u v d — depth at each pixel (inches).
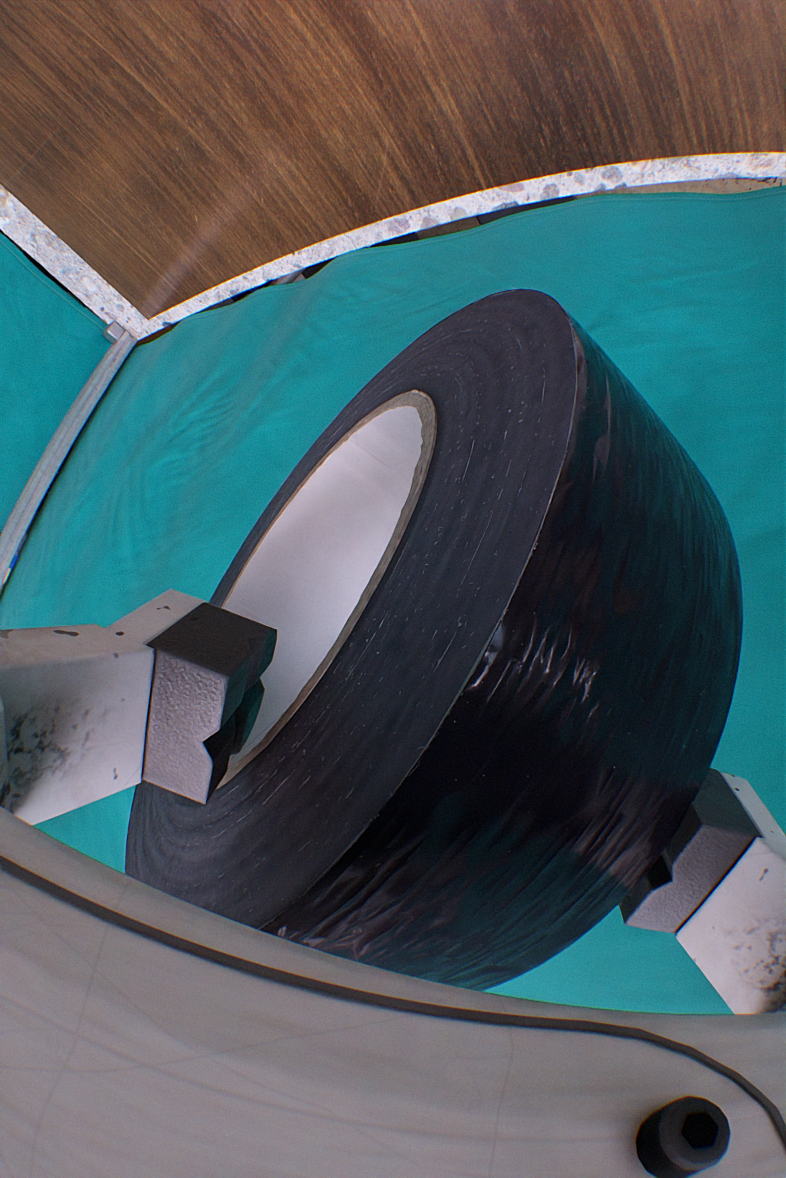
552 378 2.08
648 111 8.45
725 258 8.89
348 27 8.16
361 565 5.55
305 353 13.75
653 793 2.00
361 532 5.36
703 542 2.28
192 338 19.16
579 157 10.30
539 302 2.67
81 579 14.97
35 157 12.41
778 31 5.03
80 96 10.13
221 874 2.12
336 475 4.94
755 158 8.39
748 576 6.50
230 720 2.35
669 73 7.30
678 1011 4.63
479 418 2.46
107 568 14.46
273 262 16.57
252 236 15.47
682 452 2.65
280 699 5.08
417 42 8.34
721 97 7.30
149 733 2.11
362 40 8.48
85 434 21.25
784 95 6.44
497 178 11.61
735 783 2.42
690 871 2.07
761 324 7.90
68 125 11.20
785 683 5.70
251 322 17.03
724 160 8.85
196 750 2.11
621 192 37.28
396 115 10.46
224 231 15.43
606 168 10.39
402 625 2.01
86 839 10.20
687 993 4.69
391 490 5.00
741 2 4.81
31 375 19.31
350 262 15.07
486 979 2.25
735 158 8.66
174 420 16.24
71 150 12.25
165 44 8.65
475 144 10.80
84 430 21.51
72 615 14.35
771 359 7.53
